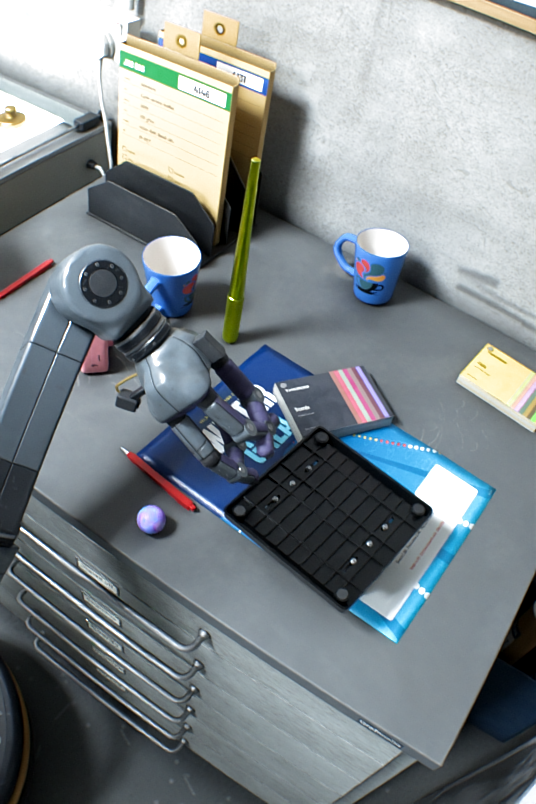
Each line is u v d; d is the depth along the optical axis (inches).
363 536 33.47
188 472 37.50
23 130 54.98
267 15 44.72
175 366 28.59
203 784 56.68
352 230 51.86
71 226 49.85
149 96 44.87
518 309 47.88
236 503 33.72
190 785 56.47
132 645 39.46
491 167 42.80
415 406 42.99
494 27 37.36
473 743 61.95
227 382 31.40
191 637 37.59
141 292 27.91
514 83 38.74
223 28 43.46
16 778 46.66
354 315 47.69
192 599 32.80
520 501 39.30
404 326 47.71
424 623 33.57
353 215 50.99
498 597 35.03
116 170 49.25
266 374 42.96
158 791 55.75
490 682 56.80
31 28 56.94
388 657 32.17
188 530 35.22
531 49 36.98
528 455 41.68
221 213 48.39
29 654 61.90
